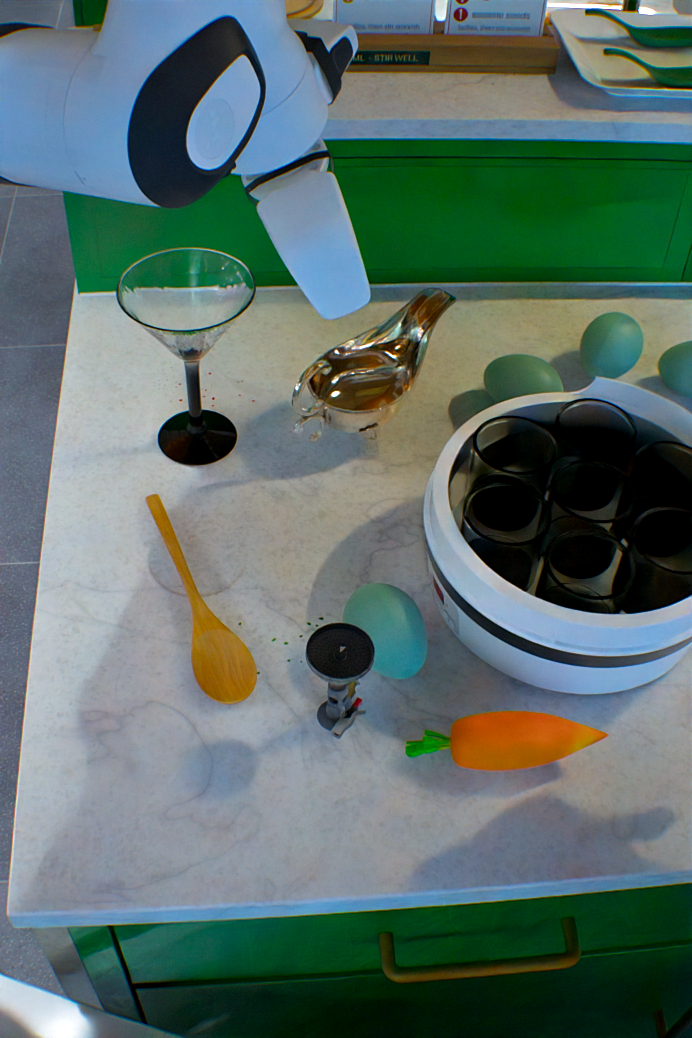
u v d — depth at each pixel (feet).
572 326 3.715
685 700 2.756
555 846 2.489
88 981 2.781
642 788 2.591
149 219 3.535
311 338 3.621
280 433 3.327
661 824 2.530
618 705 2.742
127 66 1.874
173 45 1.893
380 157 3.440
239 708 2.702
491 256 3.758
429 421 3.384
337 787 2.572
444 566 2.699
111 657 2.785
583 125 3.359
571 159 3.487
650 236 3.738
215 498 3.148
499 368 3.314
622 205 3.634
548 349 3.630
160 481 3.184
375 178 3.491
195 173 1.973
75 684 2.729
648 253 3.792
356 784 2.579
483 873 2.442
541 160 3.483
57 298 8.038
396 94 3.405
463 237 3.690
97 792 2.539
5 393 7.355
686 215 3.680
